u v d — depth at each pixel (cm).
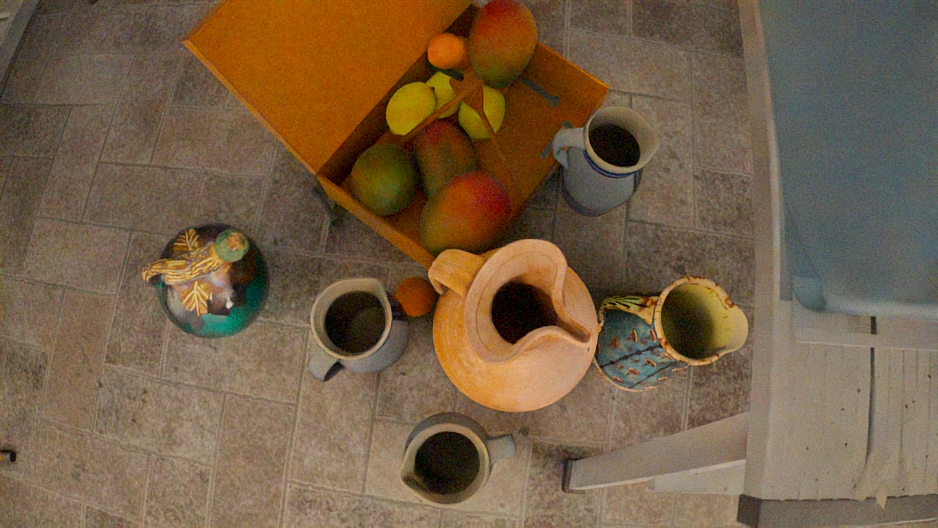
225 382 86.1
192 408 85.0
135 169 94.5
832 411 37.6
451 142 84.3
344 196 83.5
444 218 78.0
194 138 96.0
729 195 94.8
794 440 37.1
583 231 92.8
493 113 89.7
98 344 86.9
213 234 77.4
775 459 36.8
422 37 87.7
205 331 77.4
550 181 94.7
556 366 66.5
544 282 62.0
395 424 85.2
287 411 85.3
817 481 36.4
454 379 70.5
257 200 93.3
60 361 86.0
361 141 90.4
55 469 81.4
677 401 86.5
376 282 70.8
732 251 92.4
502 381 66.6
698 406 86.3
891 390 37.9
